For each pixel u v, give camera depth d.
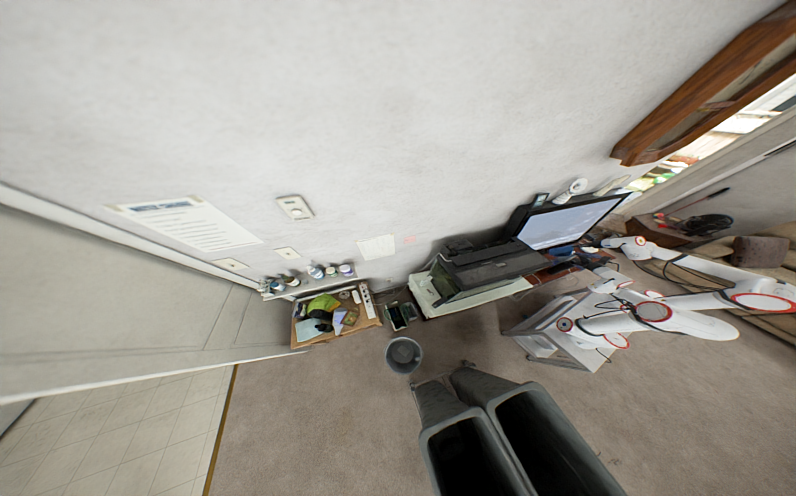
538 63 0.410
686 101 0.592
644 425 1.100
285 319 1.168
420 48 0.331
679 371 1.313
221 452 1.007
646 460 0.996
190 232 0.534
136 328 0.482
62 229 0.413
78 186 0.361
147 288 0.529
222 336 0.712
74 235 0.427
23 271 0.351
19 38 0.219
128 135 0.319
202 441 1.038
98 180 0.362
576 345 1.010
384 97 0.381
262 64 0.292
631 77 0.512
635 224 2.115
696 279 1.734
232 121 0.343
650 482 0.940
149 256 0.558
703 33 0.461
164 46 0.252
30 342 0.338
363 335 1.489
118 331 0.449
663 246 1.975
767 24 0.459
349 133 0.423
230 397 1.184
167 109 0.305
